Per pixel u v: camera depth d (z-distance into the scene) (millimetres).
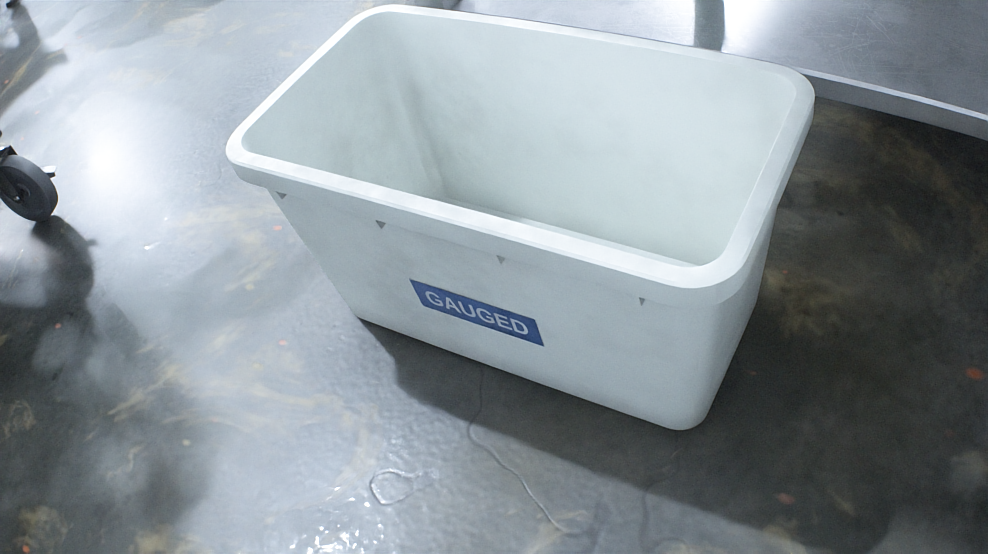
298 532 696
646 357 616
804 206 844
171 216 1008
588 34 685
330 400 783
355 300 803
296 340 838
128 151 1128
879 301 751
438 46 769
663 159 733
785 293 777
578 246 531
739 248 508
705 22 698
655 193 766
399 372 791
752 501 649
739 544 627
